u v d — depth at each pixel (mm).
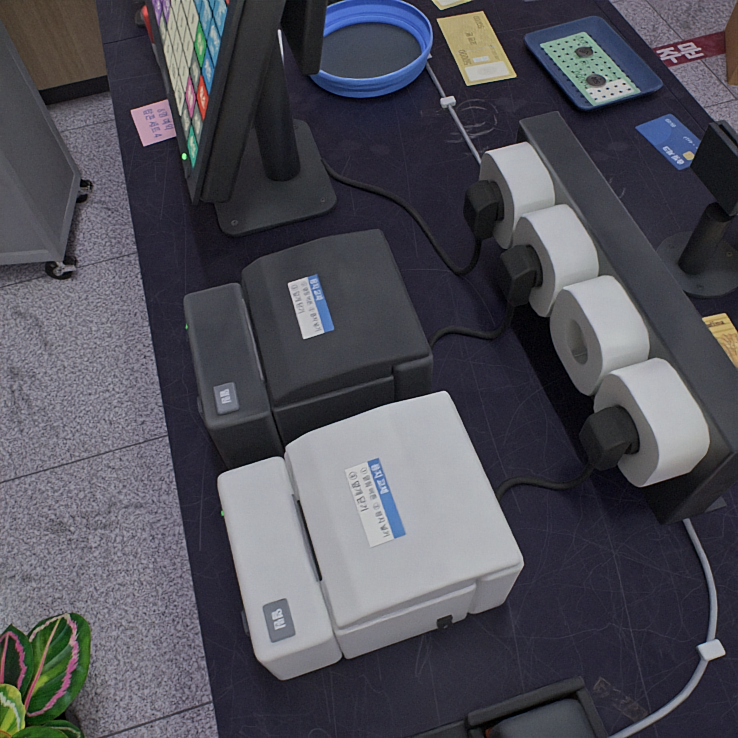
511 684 543
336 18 987
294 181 837
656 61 929
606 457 526
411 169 847
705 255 707
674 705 525
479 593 506
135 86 960
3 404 1755
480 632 565
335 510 491
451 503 486
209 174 609
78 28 2126
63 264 1901
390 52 955
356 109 910
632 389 506
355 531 481
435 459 504
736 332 669
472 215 660
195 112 612
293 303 587
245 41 517
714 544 592
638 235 574
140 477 1631
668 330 524
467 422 664
